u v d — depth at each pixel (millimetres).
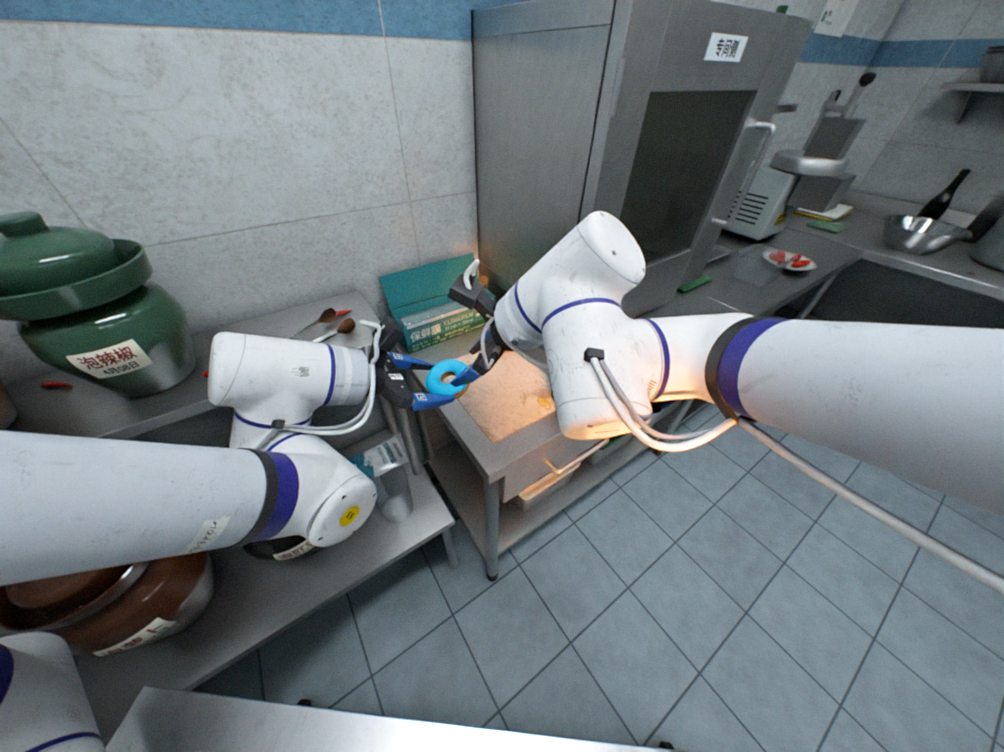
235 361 414
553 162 677
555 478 1221
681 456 1709
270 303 810
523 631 1168
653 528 1438
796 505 1520
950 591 1268
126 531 242
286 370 452
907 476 198
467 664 1101
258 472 338
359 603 1224
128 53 501
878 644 1148
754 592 1263
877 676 1086
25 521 199
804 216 1925
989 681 1077
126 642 668
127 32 491
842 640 1156
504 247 935
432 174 850
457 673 1085
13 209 523
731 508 1507
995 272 1406
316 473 403
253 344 437
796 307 2440
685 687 1065
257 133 630
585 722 1005
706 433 327
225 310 765
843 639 1158
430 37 692
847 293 2184
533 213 784
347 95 671
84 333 488
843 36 1496
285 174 687
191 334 754
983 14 1462
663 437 318
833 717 1015
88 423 563
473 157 883
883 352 203
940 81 1614
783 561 1344
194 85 555
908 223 1624
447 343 992
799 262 1367
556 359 372
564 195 686
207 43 538
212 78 561
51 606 583
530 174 744
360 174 762
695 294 1228
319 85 640
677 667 1101
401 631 1164
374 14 626
